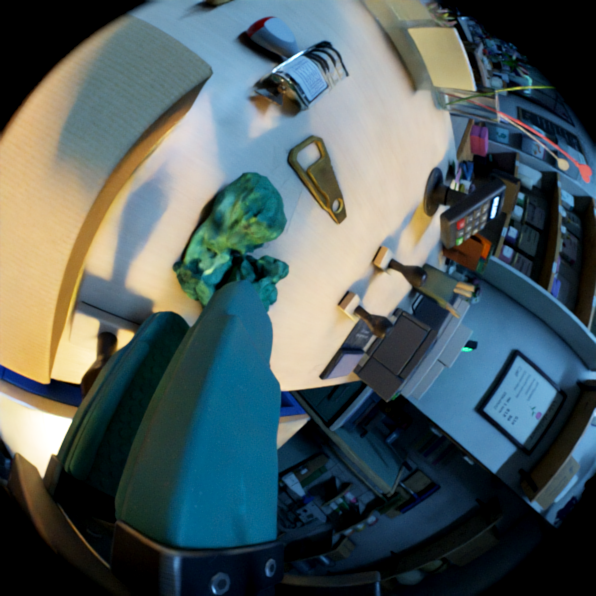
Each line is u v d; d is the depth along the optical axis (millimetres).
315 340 278
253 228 91
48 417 64
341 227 193
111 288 95
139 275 105
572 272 322
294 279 192
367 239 230
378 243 249
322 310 249
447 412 688
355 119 126
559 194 260
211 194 108
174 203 97
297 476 1407
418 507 925
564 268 365
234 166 105
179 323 77
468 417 616
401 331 412
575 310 297
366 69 92
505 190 168
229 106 78
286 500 1627
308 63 62
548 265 389
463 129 531
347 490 1235
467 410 630
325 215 172
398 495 1019
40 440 55
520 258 541
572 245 293
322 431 1678
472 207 201
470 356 692
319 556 946
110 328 92
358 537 1056
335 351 341
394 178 200
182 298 133
